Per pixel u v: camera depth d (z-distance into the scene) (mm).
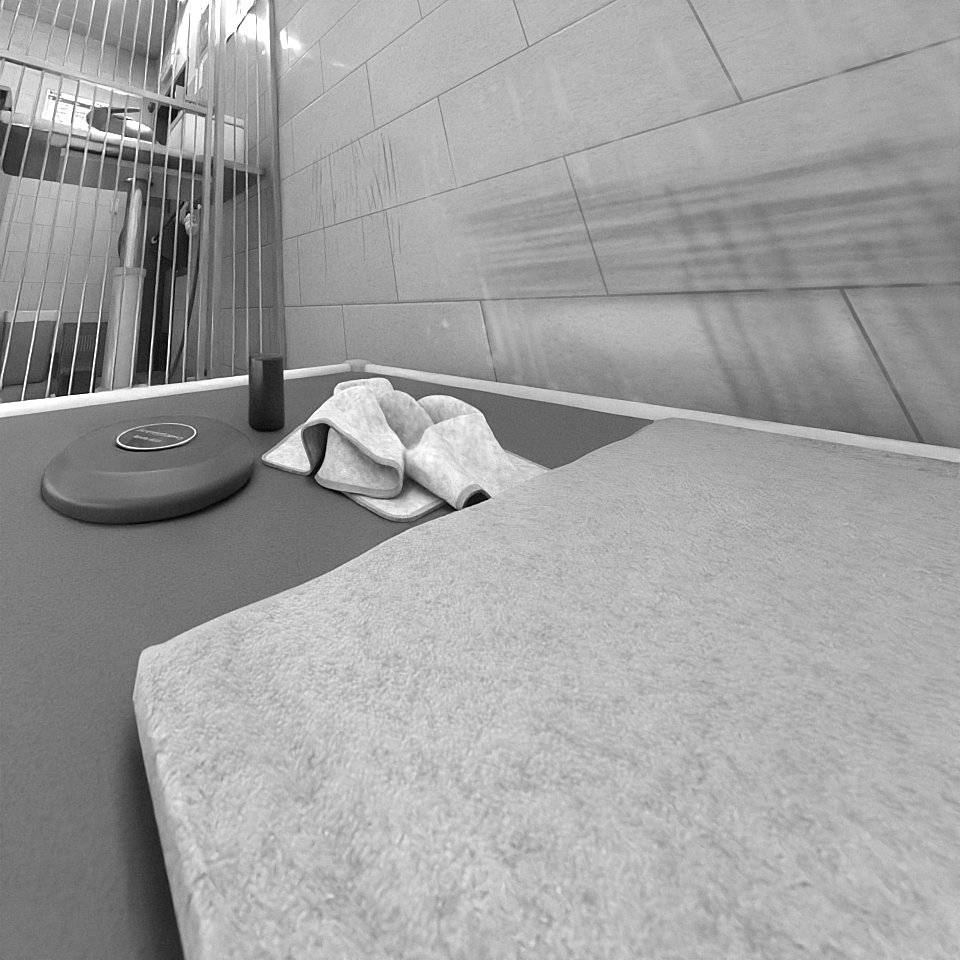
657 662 118
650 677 113
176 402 540
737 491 222
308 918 73
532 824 82
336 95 1212
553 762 93
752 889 72
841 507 206
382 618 138
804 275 418
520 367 643
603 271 568
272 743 106
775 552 168
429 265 824
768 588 146
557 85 662
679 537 179
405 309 860
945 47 370
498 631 130
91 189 3348
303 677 118
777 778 89
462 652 123
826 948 66
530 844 79
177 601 179
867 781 88
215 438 331
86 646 154
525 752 95
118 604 176
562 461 334
